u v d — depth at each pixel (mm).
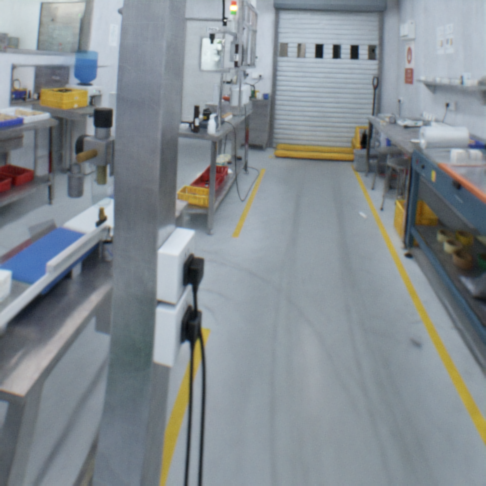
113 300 465
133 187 484
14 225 2146
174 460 962
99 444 441
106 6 4501
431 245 1767
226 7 5731
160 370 466
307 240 2317
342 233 2415
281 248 2201
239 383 1163
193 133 2492
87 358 1229
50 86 6225
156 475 471
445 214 2653
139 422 433
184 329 458
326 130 5127
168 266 454
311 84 5269
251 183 3584
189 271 474
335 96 5171
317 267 1952
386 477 969
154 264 461
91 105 3378
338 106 5141
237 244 2244
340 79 5201
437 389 1194
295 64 5358
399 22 5135
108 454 437
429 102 3641
